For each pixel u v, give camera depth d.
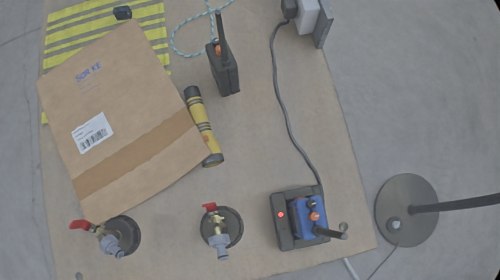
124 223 0.535
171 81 0.604
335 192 0.568
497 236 1.279
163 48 0.633
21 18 1.600
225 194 0.570
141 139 0.587
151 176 0.567
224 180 0.575
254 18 0.646
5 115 1.461
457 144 1.391
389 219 1.287
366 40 1.512
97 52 0.629
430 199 1.316
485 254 1.263
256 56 0.627
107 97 0.604
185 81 0.618
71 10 0.664
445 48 1.505
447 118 1.420
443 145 1.391
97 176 0.572
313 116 0.599
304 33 0.612
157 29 0.643
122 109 0.597
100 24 0.651
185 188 0.573
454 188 1.345
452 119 1.419
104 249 0.452
